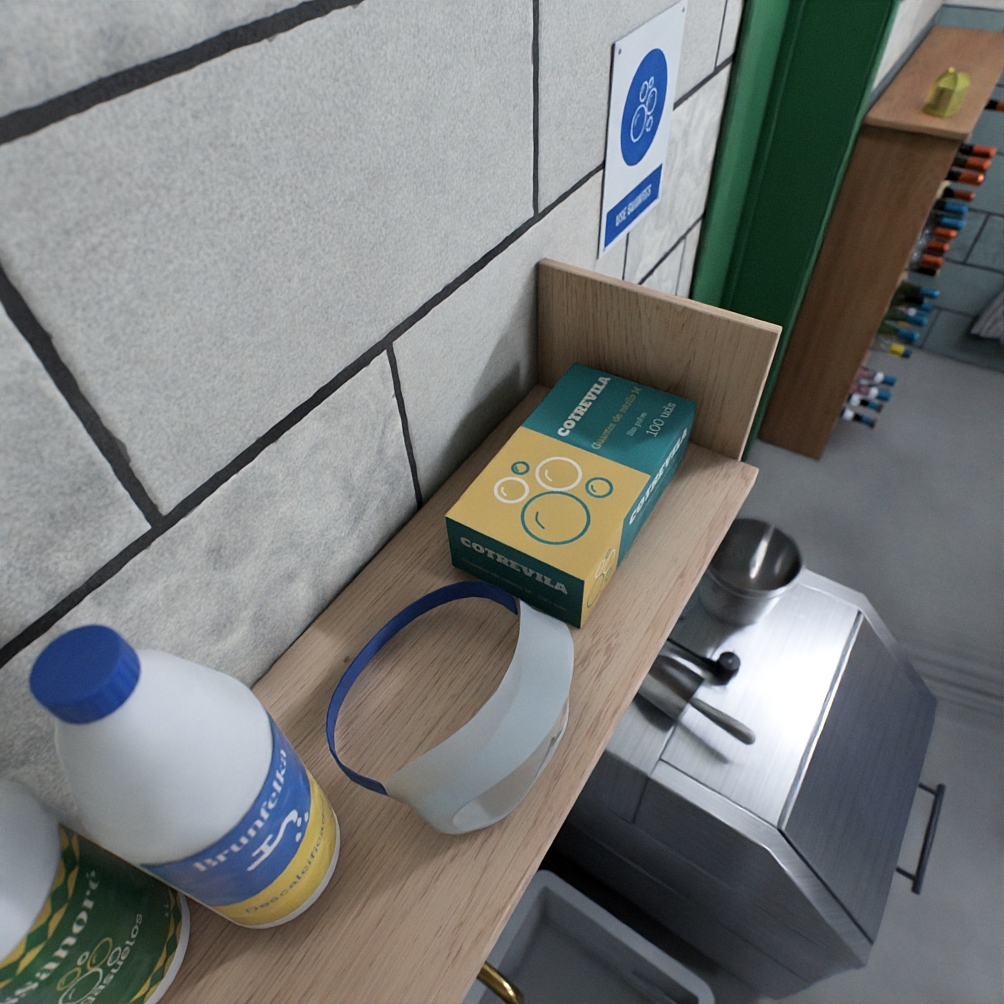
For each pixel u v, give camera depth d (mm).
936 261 1951
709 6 716
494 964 1302
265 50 321
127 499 356
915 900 1604
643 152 714
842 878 1027
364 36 365
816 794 1031
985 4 2142
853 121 1669
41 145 261
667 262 931
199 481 392
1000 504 2357
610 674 501
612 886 1548
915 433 2603
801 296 2056
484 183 508
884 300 2031
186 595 419
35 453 306
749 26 803
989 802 1735
